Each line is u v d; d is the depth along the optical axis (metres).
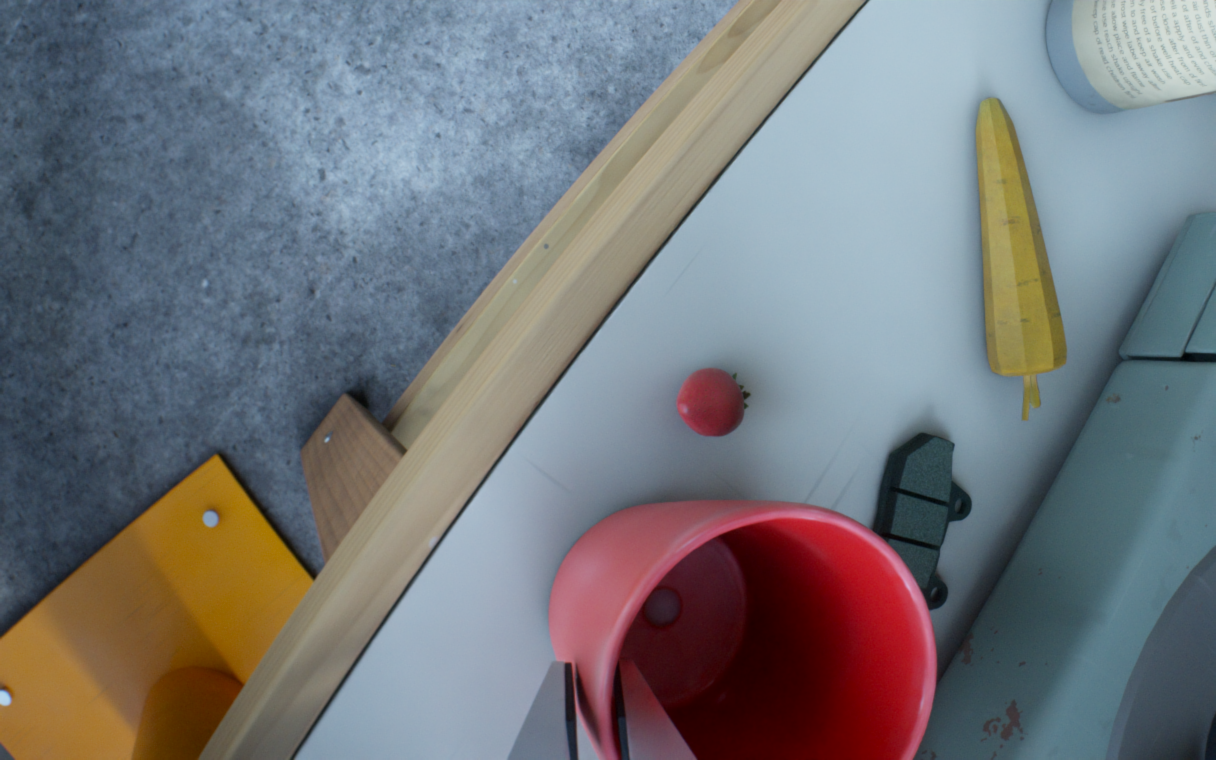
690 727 0.312
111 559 0.791
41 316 0.769
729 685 0.330
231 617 0.870
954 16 0.425
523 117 1.123
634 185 0.348
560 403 0.315
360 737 0.264
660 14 1.235
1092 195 0.472
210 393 0.887
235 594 0.876
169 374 0.859
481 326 0.900
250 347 0.918
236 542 0.883
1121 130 0.488
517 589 0.302
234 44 0.910
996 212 0.413
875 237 0.395
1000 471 0.430
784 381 0.368
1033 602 0.383
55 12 0.776
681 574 0.328
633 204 0.334
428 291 1.047
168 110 0.864
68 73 0.789
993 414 0.429
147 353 0.845
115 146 0.826
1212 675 0.396
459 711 0.285
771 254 0.366
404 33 1.034
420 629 0.280
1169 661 0.376
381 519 0.279
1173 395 0.414
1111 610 0.360
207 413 0.884
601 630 0.232
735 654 0.339
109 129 0.822
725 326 0.354
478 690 0.290
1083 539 0.390
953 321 0.417
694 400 0.319
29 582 0.734
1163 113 0.509
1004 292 0.409
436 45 1.058
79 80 0.798
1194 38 0.391
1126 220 0.487
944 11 0.422
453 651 0.286
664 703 0.321
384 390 1.010
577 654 0.247
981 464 0.424
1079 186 0.467
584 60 1.172
